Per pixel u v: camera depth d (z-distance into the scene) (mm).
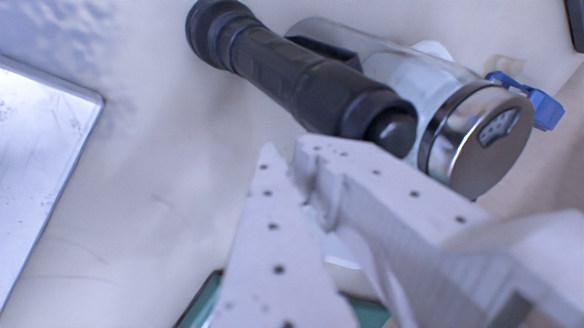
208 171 246
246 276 56
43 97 165
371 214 76
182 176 238
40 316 237
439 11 279
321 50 146
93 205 218
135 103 202
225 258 295
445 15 285
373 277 81
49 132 173
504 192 448
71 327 253
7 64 157
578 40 382
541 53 376
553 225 53
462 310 58
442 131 136
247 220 67
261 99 240
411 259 67
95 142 201
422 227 65
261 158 86
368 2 244
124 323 275
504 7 314
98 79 187
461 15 293
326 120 106
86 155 202
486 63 339
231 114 234
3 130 164
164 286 277
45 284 228
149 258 257
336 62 119
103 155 207
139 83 198
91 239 228
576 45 391
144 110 206
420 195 74
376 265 78
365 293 441
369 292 445
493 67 348
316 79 114
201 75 212
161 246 257
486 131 137
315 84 114
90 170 207
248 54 149
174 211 249
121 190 222
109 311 263
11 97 160
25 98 162
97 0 171
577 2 339
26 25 162
